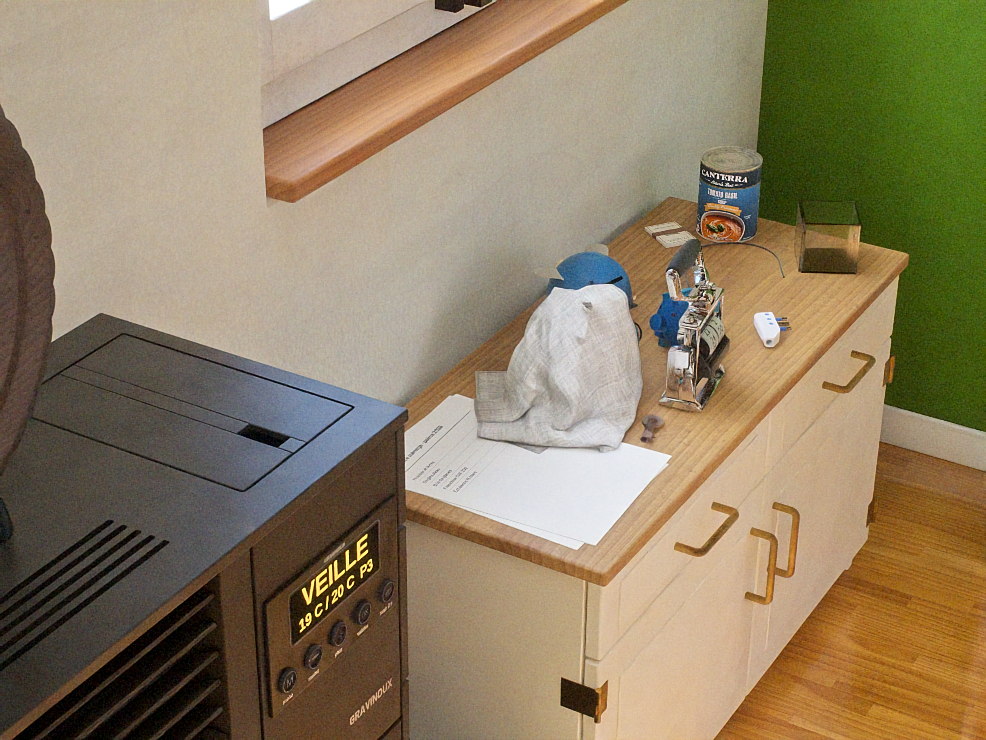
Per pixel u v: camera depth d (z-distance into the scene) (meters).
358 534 1.605
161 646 1.462
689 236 2.852
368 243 2.310
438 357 2.530
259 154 2.074
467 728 2.361
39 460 1.553
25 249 1.433
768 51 3.222
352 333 2.331
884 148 3.188
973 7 3.013
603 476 2.300
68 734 1.365
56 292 1.848
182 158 1.962
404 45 2.419
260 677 1.538
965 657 2.892
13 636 1.356
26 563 1.431
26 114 1.751
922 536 3.163
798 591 2.791
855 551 3.008
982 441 3.308
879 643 2.919
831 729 2.749
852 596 3.021
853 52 3.145
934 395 3.332
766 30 3.208
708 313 2.403
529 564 2.197
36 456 1.558
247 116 2.038
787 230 2.884
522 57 2.454
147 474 1.536
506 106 2.515
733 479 2.429
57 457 1.557
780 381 2.499
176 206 1.974
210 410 1.622
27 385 1.445
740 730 2.746
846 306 2.678
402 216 2.361
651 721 2.397
